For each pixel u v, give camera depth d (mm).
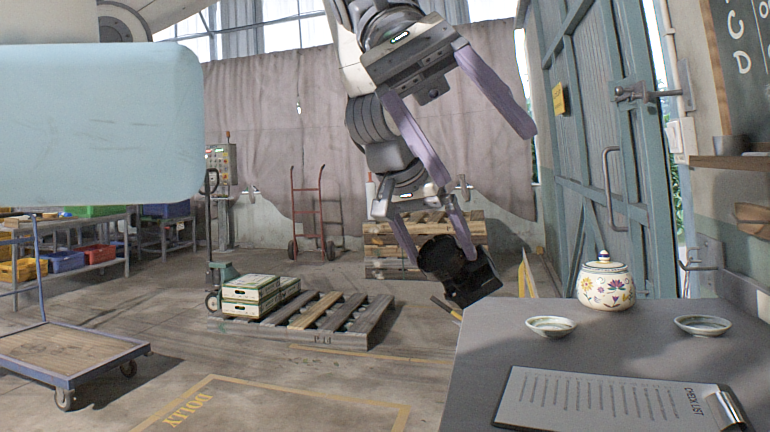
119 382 2719
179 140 143
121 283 5226
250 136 7427
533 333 923
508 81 5775
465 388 726
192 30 8396
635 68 1324
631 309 981
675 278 1209
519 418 609
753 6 776
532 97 5555
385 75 417
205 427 2194
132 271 5840
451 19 6409
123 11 563
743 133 860
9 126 138
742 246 922
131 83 144
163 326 3746
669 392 608
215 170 4448
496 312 1079
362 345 3050
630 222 1504
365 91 641
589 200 2285
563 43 2492
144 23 573
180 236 7897
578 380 692
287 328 3310
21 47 146
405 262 4819
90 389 2623
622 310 980
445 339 3123
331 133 6883
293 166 6433
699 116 1115
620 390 640
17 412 2329
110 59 145
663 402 585
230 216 7512
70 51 146
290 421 2218
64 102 141
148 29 573
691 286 1216
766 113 769
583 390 658
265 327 3383
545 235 5385
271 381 2682
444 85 432
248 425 2200
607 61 1629
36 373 2401
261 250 7007
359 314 3538
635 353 762
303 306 3882
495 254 5647
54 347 2766
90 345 2806
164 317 3987
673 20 1218
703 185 1118
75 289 4972
